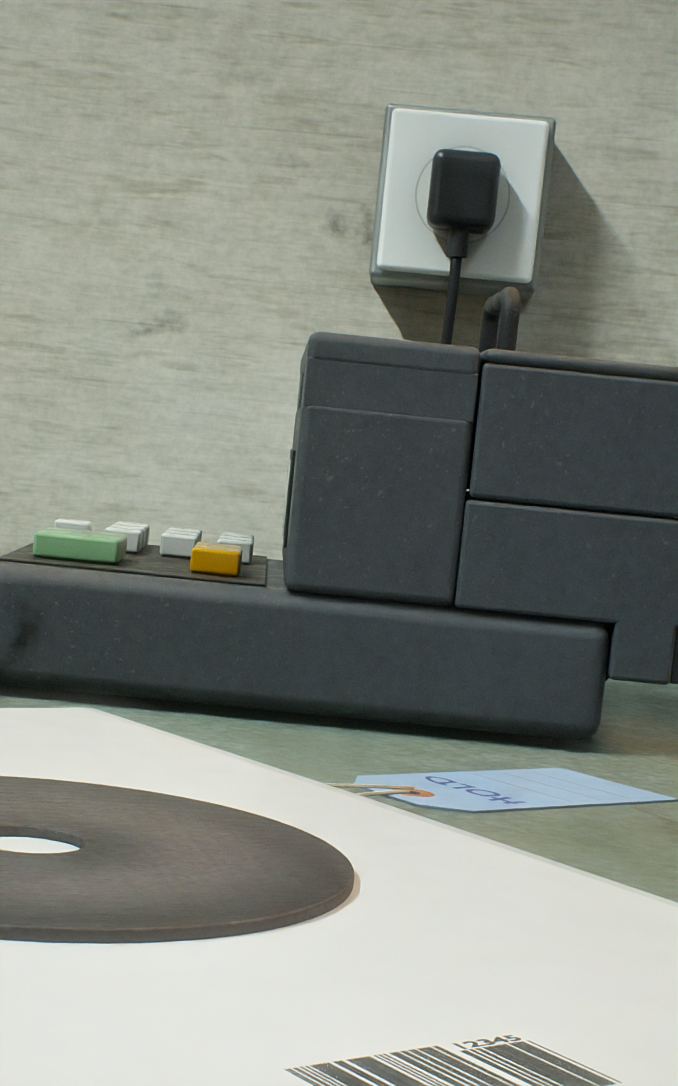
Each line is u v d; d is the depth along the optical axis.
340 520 0.709
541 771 0.660
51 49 1.044
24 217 1.053
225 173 1.045
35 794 0.392
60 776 0.428
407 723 0.724
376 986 0.282
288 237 1.046
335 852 0.364
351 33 1.035
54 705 0.707
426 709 0.717
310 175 1.042
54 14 1.043
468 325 1.045
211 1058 0.241
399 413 0.706
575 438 0.708
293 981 0.280
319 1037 0.254
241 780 0.446
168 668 0.713
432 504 0.709
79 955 0.283
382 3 1.033
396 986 0.283
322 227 1.044
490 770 0.650
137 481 1.061
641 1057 0.261
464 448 0.708
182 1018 0.257
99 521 1.064
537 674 0.716
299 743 0.673
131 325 1.054
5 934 0.287
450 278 0.973
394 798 0.579
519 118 0.991
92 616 0.711
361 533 0.710
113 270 1.052
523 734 0.724
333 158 1.041
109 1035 0.246
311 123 1.040
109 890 0.315
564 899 0.354
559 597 0.713
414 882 0.355
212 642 0.713
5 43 1.046
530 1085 0.244
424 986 0.285
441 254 0.989
